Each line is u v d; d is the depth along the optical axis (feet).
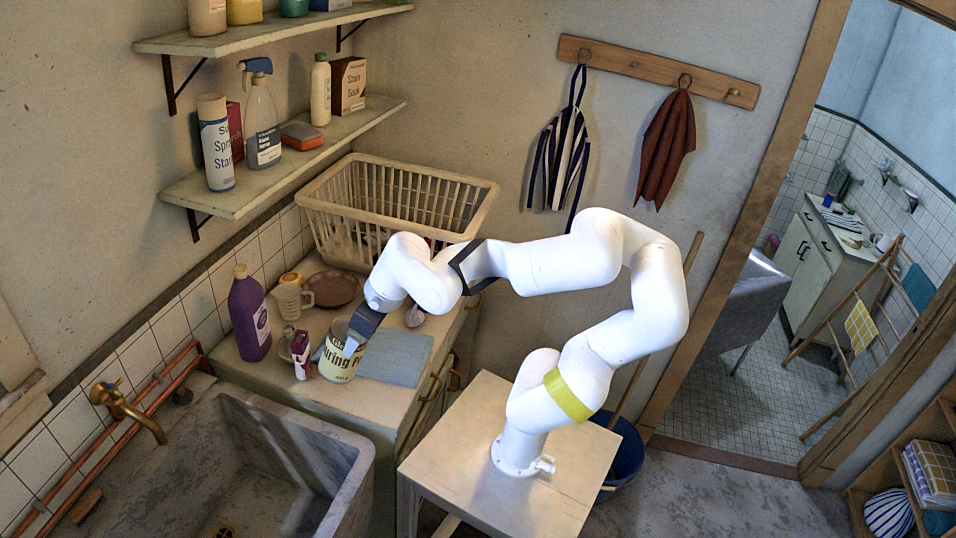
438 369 4.812
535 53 4.567
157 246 3.144
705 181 4.782
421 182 5.748
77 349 2.593
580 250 2.272
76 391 2.603
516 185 5.437
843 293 8.404
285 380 3.852
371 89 5.245
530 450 3.248
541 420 2.665
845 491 6.469
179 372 3.654
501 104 4.961
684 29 4.034
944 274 6.477
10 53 1.680
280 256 4.832
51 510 2.447
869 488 6.287
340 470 3.797
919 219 7.433
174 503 3.291
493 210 5.694
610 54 4.319
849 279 8.212
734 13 3.809
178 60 2.810
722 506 6.404
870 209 9.274
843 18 3.444
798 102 3.998
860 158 10.026
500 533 3.046
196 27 2.454
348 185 5.914
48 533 2.420
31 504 2.280
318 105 4.088
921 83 7.745
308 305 4.624
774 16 3.703
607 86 4.553
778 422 7.840
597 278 2.279
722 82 4.142
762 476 6.873
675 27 4.049
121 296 2.901
